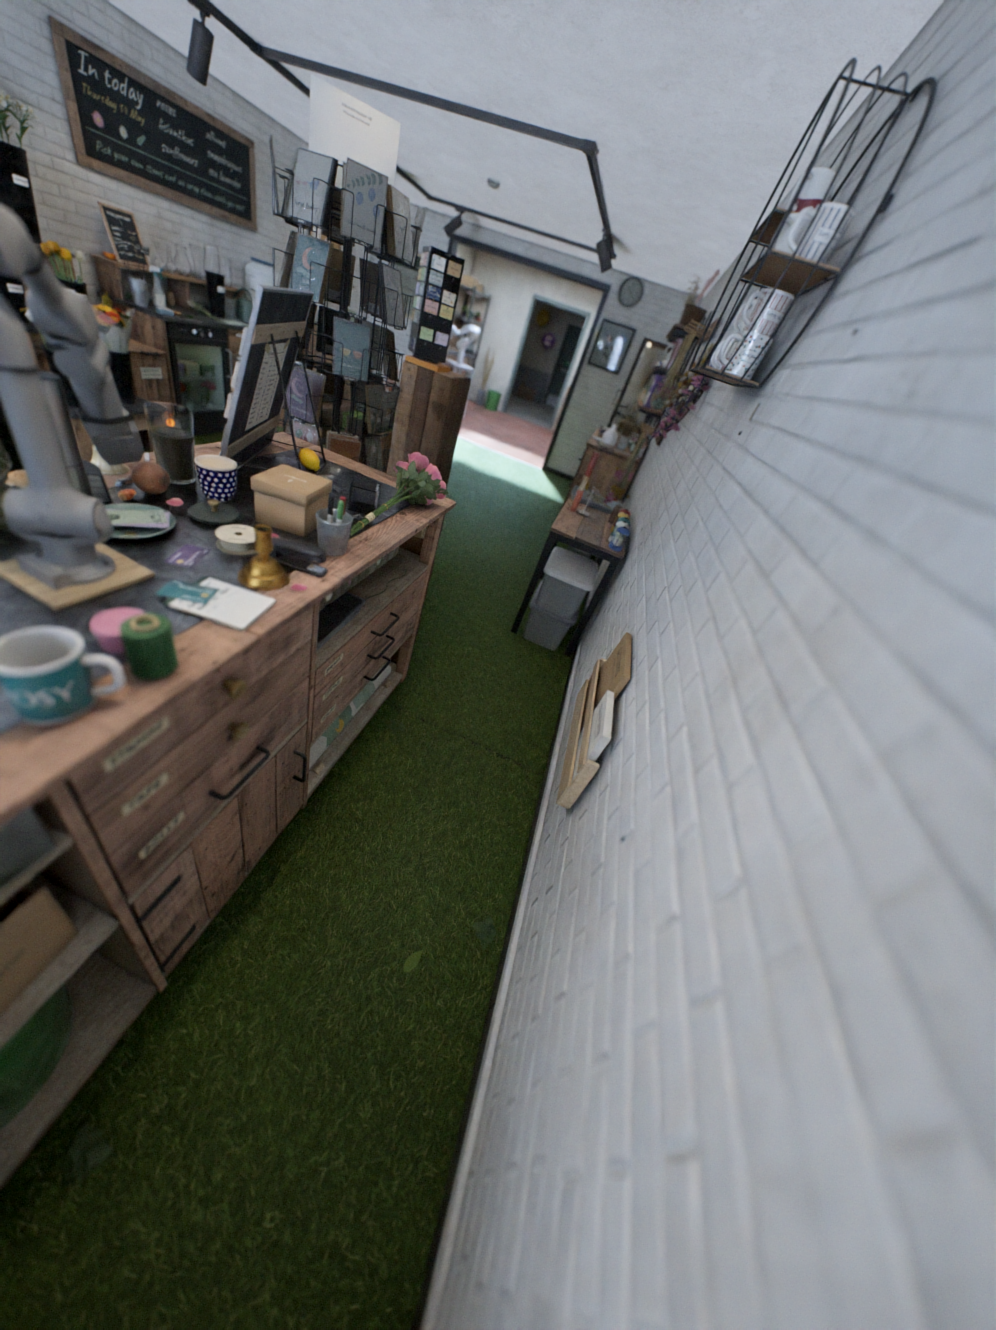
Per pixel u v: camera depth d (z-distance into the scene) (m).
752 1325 0.279
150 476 0.986
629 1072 0.506
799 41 1.255
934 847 0.296
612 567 2.231
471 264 8.278
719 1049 0.394
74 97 2.595
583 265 4.986
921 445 0.471
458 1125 0.973
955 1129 0.229
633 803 0.825
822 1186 0.274
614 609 1.945
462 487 4.583
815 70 1.334
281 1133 0.901
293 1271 0.777
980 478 0.379
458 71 2.027
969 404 0.427
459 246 7.584
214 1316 0.730
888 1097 0.262
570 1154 0.549
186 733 0.711
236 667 0.766
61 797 0.538
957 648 0.336
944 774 0.306
